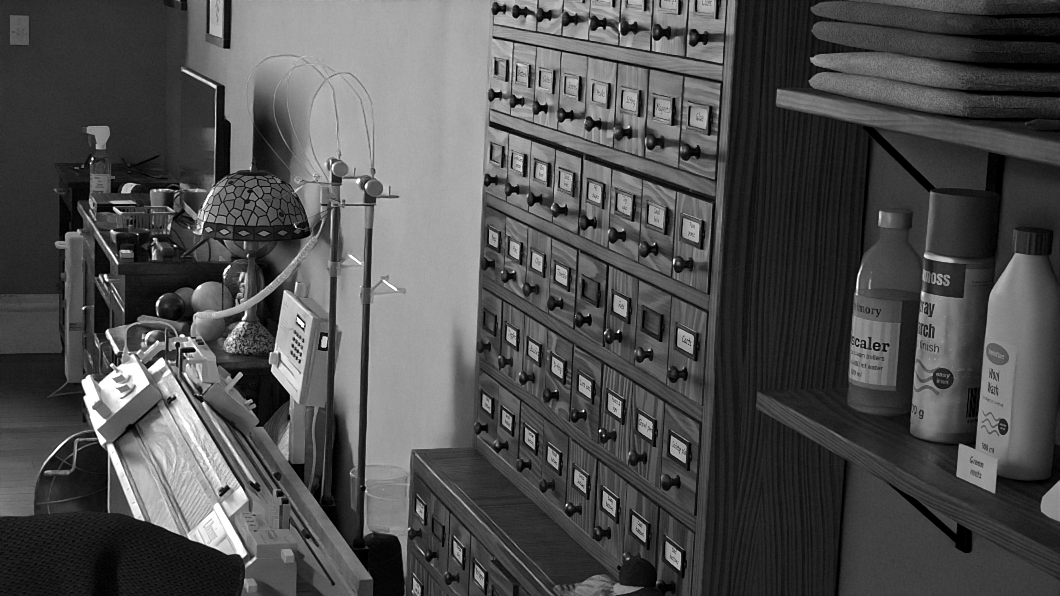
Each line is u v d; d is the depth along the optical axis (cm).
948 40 168.0
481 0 367.8
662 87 233.1
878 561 220.5
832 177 219.8
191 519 335.8
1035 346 169.1
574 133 264.0
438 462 302.9
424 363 410.7
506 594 258.9
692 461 225.4
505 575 259.7
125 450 393.7
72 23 787.0
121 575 244.6
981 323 181.6
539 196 277.2
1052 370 169.9
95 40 790.9
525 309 285.5
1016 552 155.8
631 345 244.3
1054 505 160.2
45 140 792.0
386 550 396.4
